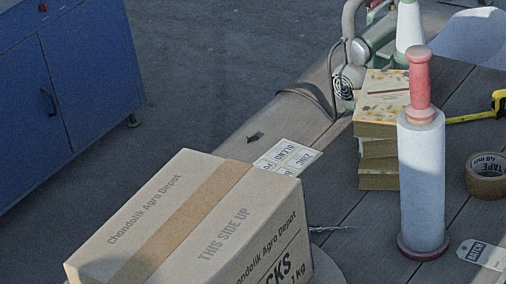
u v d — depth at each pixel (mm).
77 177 3284
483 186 1521
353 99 1727
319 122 1819
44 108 3042
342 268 1451
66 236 2998
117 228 1231
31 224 3082
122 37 3277
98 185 3222
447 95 1835
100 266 1168
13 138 2956
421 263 1435
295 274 1320
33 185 3093
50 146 3114
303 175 1677
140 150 3374
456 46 2426
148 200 1275
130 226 1231
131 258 1173
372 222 1535
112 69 3278
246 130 1833
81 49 3116
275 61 3796
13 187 3013
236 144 1796
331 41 3875
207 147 3325
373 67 1727
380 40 1712
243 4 4317
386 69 1754
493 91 1823
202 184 1288
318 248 1431
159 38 4140
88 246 1207
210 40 4046
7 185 2987
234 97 3597
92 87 3215
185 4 4416
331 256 1479
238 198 1249
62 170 3338
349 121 1806
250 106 3522
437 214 1391
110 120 3343
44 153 3098
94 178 3263
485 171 1599
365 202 1584
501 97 1709
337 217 1561
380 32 1716
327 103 1875
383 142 1534
